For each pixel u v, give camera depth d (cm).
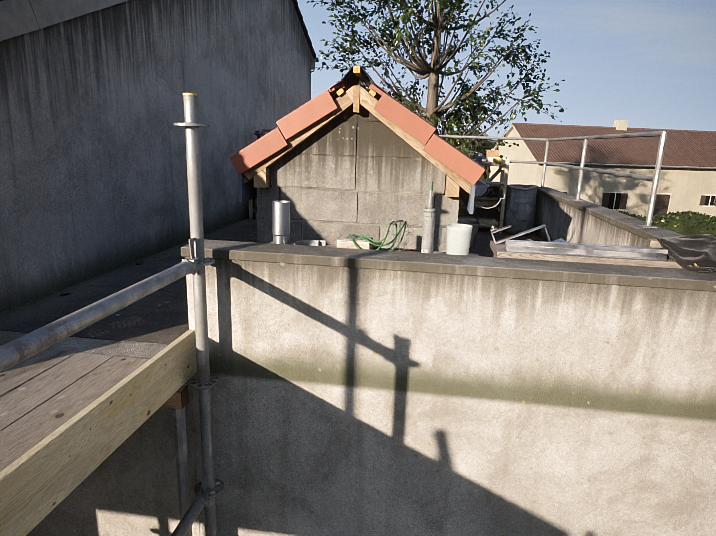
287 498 221.3
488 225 558.7
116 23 338.0
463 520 212.3
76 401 177.4
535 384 193.6
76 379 193.2
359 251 201.9
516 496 206.3
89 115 317.6
